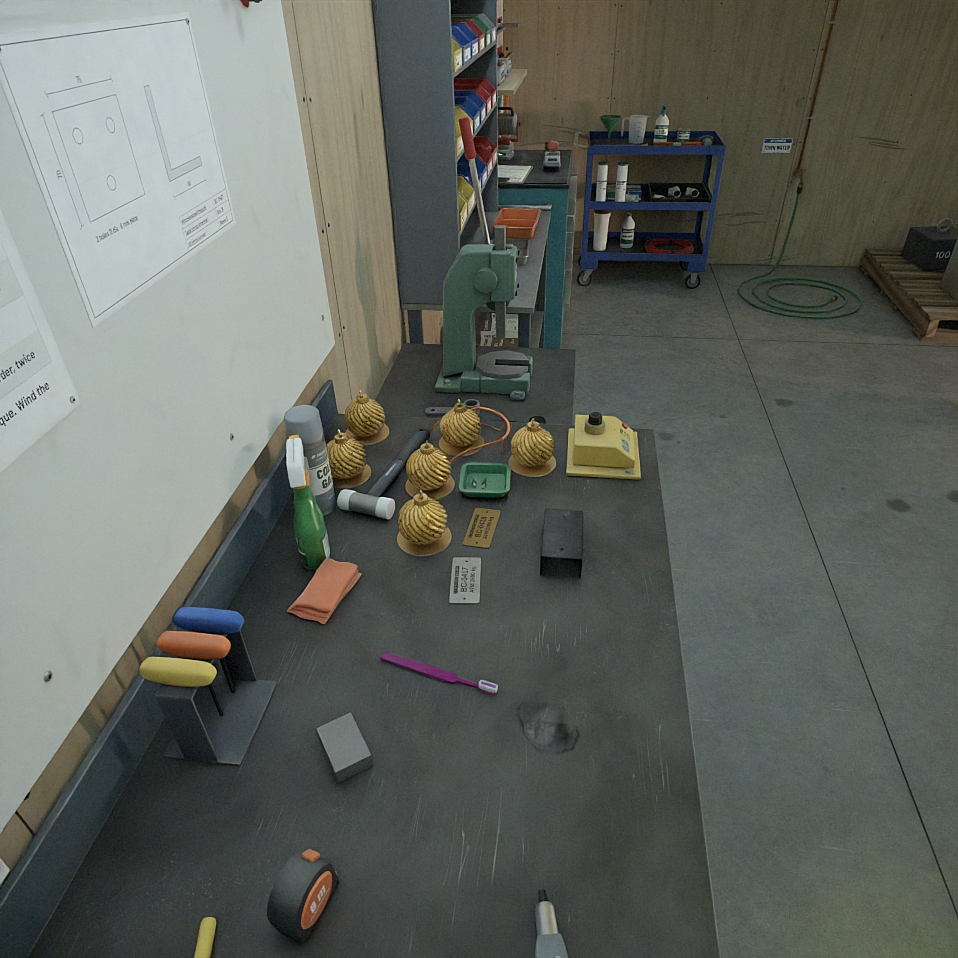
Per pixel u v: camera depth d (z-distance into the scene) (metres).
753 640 2.237
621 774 0.901
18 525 0.675
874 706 2.029
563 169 3.228
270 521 1.308
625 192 4.507
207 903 0.789
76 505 0.754
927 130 4.345
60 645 0.743
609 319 4.280
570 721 0.966
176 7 0.881
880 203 4.622
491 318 3.087
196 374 0.980
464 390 1.960
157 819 0.869
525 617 1.123
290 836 0.848
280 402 1.272
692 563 2.530
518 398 1.914
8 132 0.636
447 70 1.839
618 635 1.088
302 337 1.357
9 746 0.681
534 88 4.504
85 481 0.766
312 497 1.176
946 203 4.569
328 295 1.592
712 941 0.745
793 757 1.907
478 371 1.958
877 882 1.645
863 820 1.763
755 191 4.683
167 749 0.943
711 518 2.731
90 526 0.779
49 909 0.779
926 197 4.564
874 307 4.319
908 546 2.572
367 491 1.405
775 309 4.335
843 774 1.864
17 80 0.641
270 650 1.082
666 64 4.328
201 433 1.003
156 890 0.802
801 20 4.108
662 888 0.789
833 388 3.525
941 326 4.075
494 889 0.793
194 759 0.931
